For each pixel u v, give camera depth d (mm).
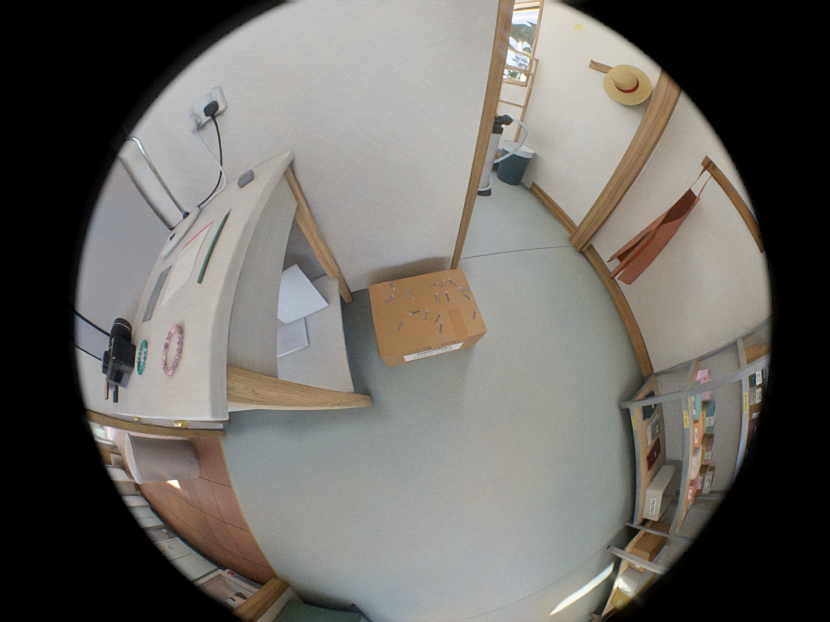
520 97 893
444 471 674
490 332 922
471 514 582
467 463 688
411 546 503
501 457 694
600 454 644
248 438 651
